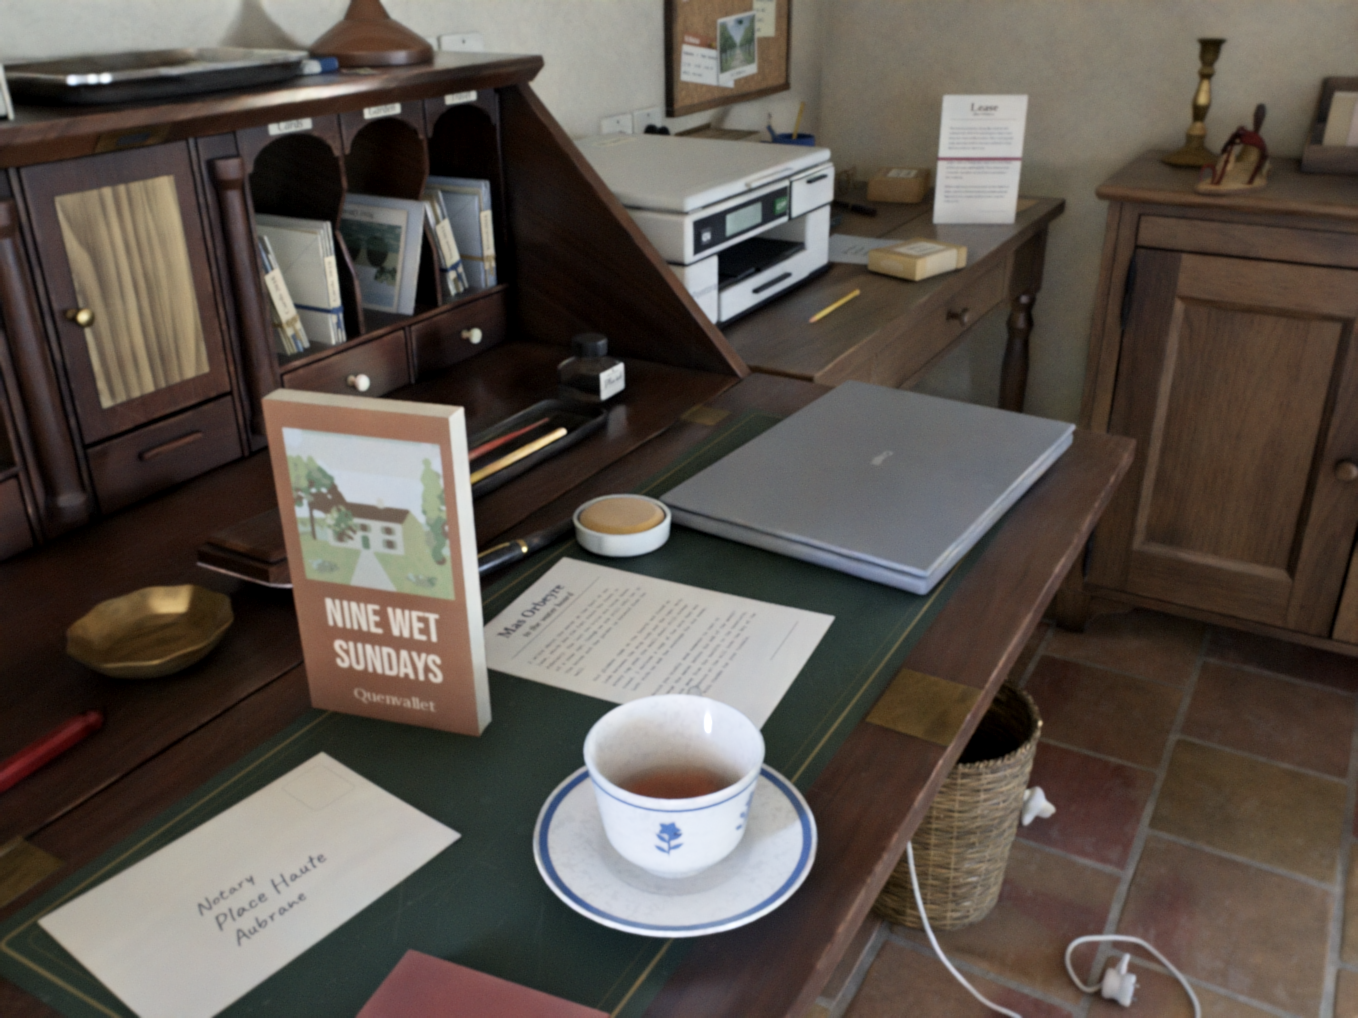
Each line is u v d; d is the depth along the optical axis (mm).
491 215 1335
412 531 646
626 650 777
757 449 1023
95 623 782
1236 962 1518
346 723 707
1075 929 1571
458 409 622
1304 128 2094
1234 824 1753
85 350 919
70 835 621
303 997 524
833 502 926
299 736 696
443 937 555
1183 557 2074
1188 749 1916
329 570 674
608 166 1501
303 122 1059
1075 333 2426
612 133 1758
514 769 667
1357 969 1507
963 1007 1459
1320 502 1926
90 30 1098
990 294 1947
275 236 1136
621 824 557
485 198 1305
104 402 940
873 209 2018
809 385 1236
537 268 1341
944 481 960
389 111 1146
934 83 2381
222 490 1012
